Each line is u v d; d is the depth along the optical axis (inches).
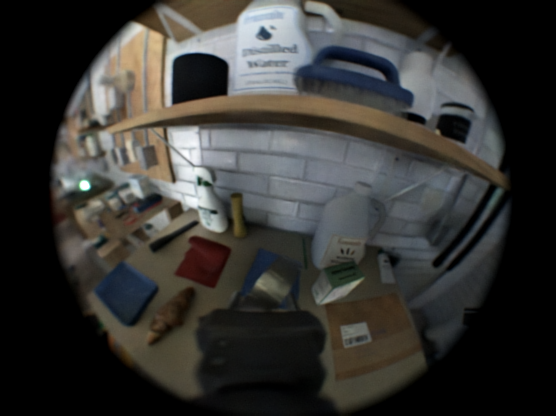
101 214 14.01
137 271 9.15
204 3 4.77
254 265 13.56
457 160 3.29
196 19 6.52
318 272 14.26
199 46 9.85
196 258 13.61
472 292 13.17
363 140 12.52
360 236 10.75
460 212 12.02
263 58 5.34
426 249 16.87
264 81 6.00
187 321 7.60
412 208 14.33
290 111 4.41
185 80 6.29
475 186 9.58
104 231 11.45
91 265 25.08
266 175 17.17
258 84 6.14
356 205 11.00
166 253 13.32
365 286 12.26
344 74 3.71
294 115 4.91
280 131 14.11
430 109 4.57
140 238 27.94
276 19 4.01
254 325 3.15
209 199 16.29
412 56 3.86
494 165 6.98
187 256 13.55
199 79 6.61
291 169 15.92
